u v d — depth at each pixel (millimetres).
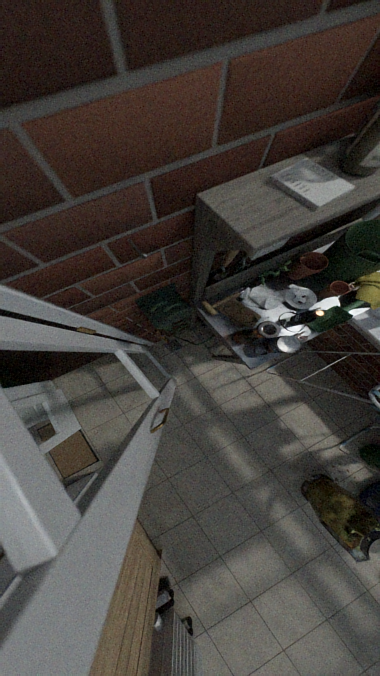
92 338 590
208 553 1227
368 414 1435
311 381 1501
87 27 112
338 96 228
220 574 1199
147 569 1047
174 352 1571
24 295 300
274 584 1184
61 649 117
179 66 146
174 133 185
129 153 184
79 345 473
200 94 166
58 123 144
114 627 758
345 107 250
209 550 1231
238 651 1108
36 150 154
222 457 1369
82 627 130
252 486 1321
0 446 171
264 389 1489
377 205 621
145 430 420
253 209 256
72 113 142
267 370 1499
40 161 162
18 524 151
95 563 163
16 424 197
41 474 181
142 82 145
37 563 145
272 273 628
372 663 1091
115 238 284
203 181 255
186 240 373
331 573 1196
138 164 197
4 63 111
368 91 241
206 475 1341
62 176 176
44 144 151
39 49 112
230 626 1136
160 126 175
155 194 240
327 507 1092
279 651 1107
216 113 188
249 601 1166
